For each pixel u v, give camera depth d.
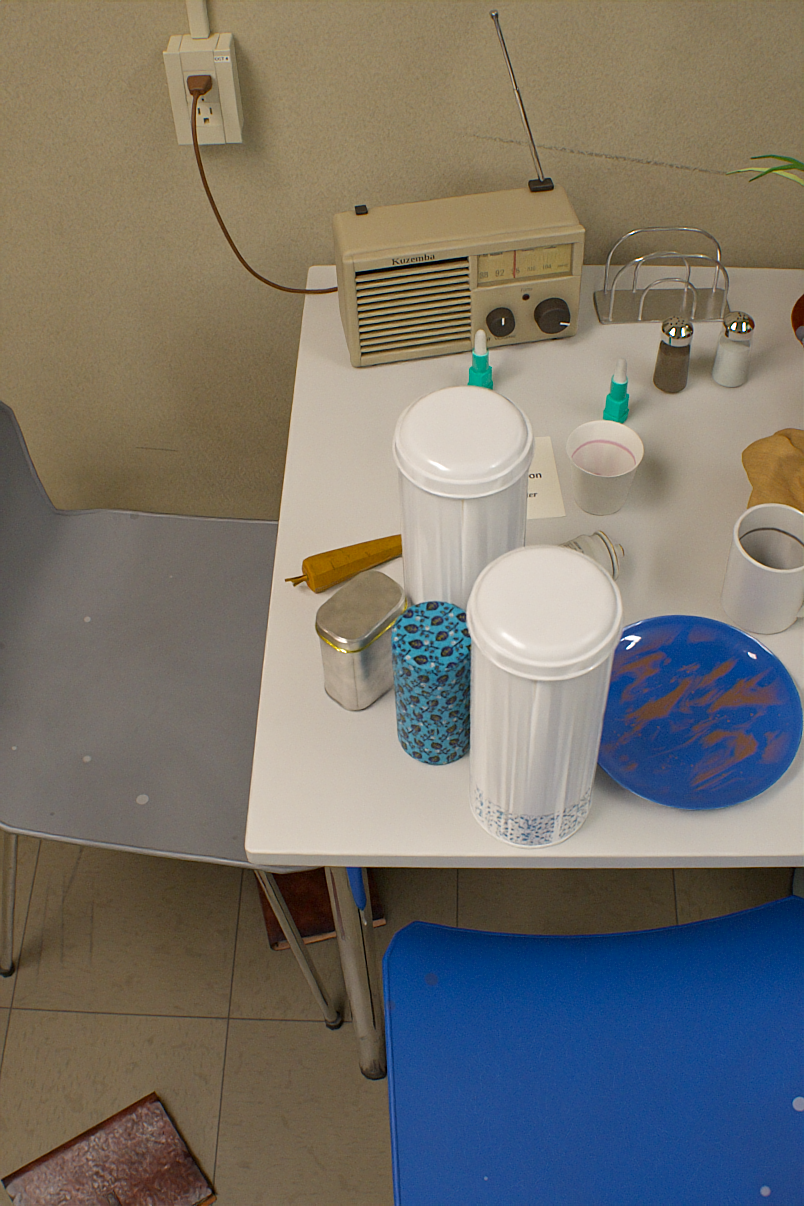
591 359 1.469
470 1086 1.284
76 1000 1.827
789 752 1.149
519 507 1.074
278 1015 1.809
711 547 1.309
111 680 1.599
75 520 1.696
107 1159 1.671
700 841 1.123
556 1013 1.332
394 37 1.362
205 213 1.549
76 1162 1.666
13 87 1.413
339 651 1.140
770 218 1.525
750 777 1.144
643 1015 1.329
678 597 1.274
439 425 1.041
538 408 1.427
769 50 1.352
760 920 1.377
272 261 1.603
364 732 1.198
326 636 1.142
